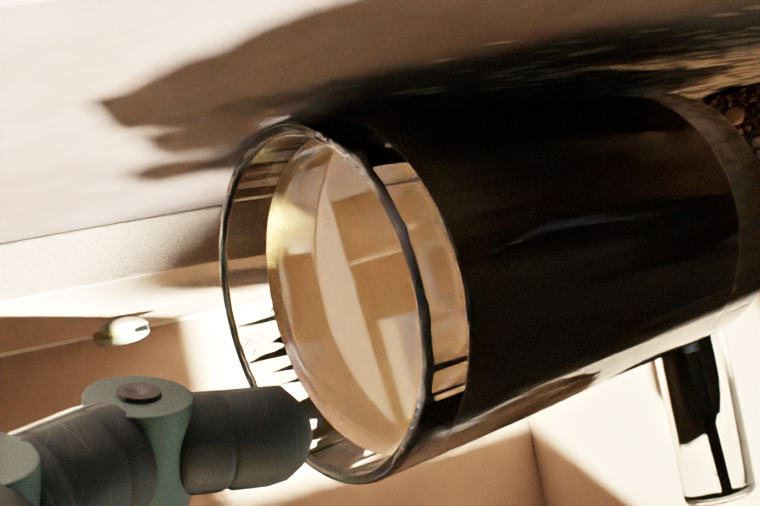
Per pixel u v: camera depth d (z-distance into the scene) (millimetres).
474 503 625
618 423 560
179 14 142
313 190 240
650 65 247
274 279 258
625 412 553
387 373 230
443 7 167
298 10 152
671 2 193
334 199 234
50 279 300
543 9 180
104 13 134
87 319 436
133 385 122
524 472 639
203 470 120
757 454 465
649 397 532
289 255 252
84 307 373
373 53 186
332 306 242
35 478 100
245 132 227
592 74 247
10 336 434
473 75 221
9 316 341
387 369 230
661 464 532
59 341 551
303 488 590
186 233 316
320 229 240
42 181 228
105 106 179
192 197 296
